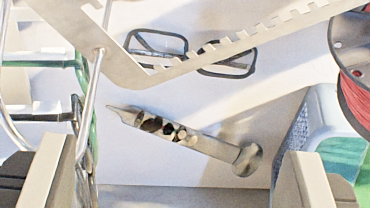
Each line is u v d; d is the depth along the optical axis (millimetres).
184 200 801
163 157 764
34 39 611
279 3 597
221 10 599
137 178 793
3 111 300
